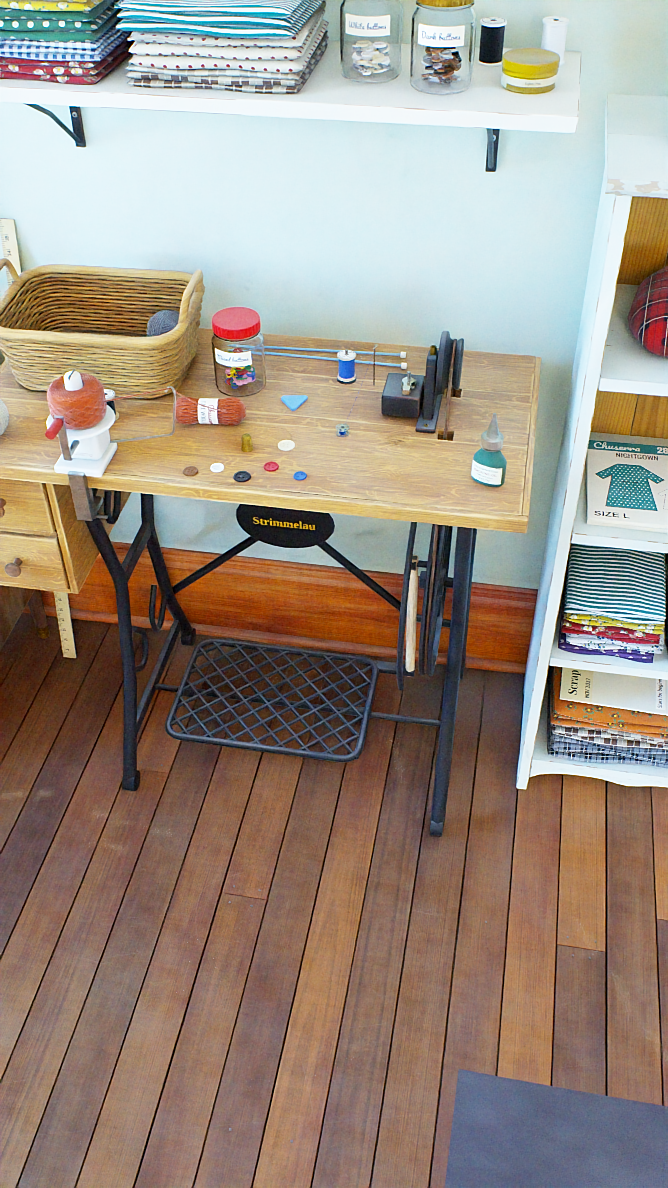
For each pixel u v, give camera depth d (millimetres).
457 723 2168
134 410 1651
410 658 2072
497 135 1572
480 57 1439
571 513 1597
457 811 2011
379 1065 1665
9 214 1807
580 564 1812
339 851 1949
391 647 2304
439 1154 1569
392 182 1654
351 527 2127
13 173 1757
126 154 1701
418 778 2068
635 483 1689
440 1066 1663
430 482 1509
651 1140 1575
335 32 1526
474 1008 1730
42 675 2277
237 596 2285
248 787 2057
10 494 1603
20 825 1998
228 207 1729
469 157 1608
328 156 1645
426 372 1572
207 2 1327
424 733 2149
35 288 1754
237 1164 1562
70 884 1905
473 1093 1627
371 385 1696
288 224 1730
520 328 1778
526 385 1691
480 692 2228
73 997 1751
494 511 1460
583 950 1802
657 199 1545
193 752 2120
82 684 2257
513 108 1320
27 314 1738
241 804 2028
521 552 2092
